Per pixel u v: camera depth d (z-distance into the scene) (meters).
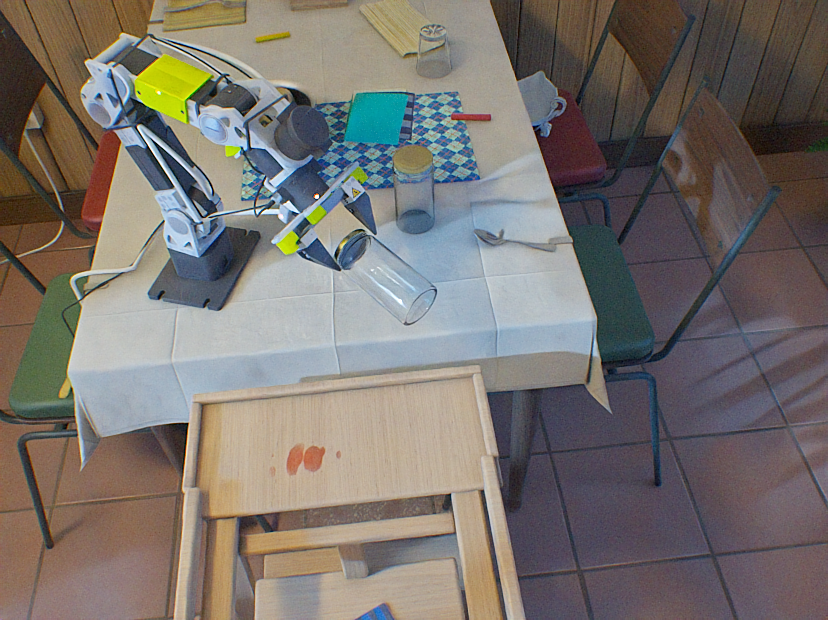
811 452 1.902
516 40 2.249
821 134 2.606
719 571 1.720
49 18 2.061
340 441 1.110
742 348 2.118
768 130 2.570
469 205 1.405
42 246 2.475
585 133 2.009
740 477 1.865
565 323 1.224
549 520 1.809
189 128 1.587
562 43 2.271
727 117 1.456
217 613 0.970
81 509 1.869
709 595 1.685
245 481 1.074
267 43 1.793
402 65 1.713
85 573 1.765
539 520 1.810
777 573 1.710
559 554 1.755
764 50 2.365
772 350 2.109
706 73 2.398
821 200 2.493
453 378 1.171
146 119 1.145
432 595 1.137
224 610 0.972
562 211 2.501
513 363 1.276
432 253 1.328
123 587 1.741
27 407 1.513
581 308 1.237
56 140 2.339
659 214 2.477
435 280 1.287
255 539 1.055
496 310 1.240
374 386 1.165
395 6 1.863
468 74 1.681
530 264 1.304
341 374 1.248
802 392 2.018
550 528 1.796
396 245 1.344
